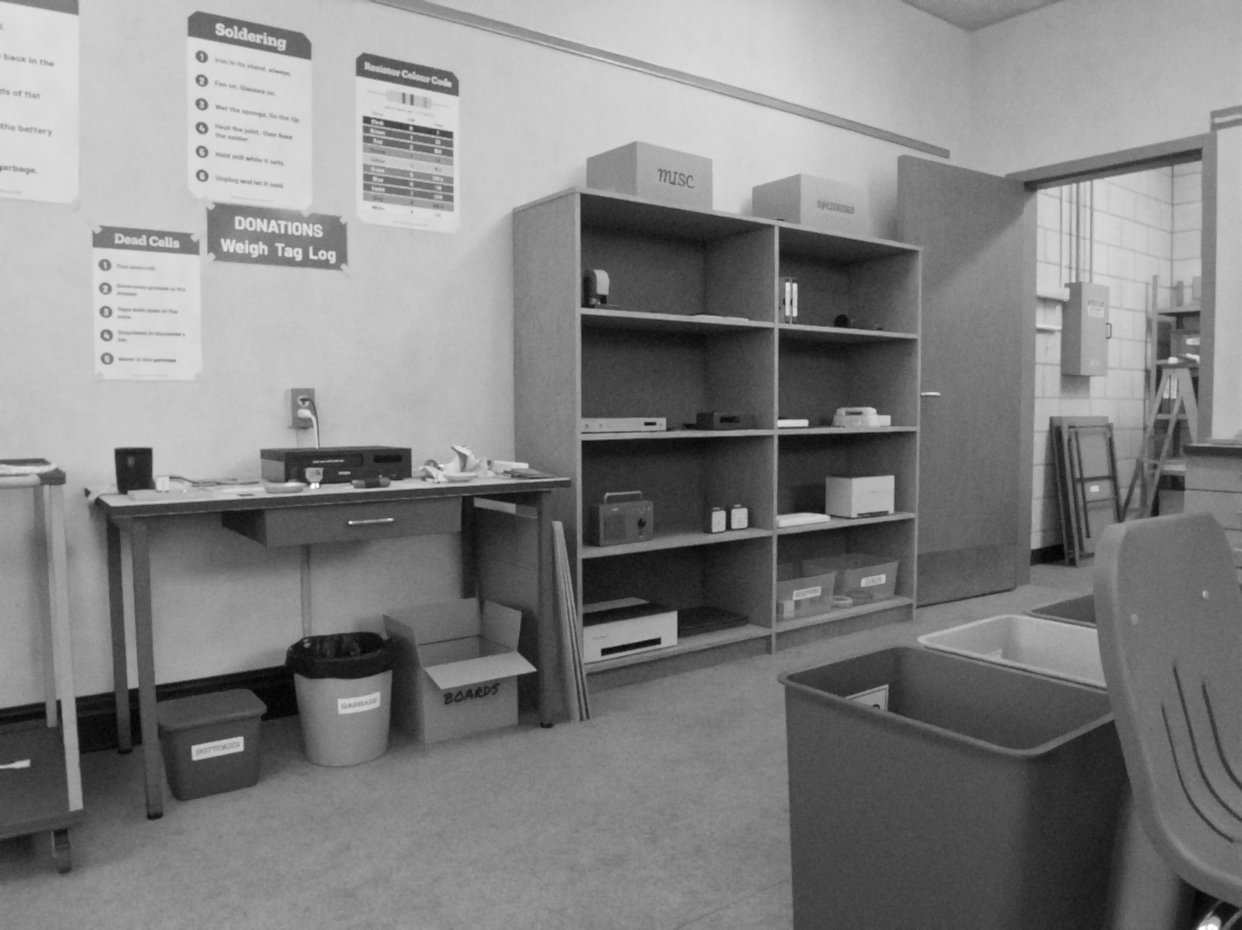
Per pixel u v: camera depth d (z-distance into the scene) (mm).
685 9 3560
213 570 2624
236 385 2636
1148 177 6047
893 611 3946
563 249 2892
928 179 4116
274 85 2647
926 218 4121
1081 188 5368
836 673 1508
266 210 2657
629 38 3406
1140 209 5985
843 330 3610
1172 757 1063
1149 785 977
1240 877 906
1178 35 3878
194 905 1678
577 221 2836
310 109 2715
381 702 2420
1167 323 6312
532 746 2525
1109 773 1244
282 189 2681
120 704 2417
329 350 2796
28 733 2257
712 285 3641
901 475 4004
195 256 2547
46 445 2351
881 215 4338
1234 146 3727
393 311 2913
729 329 3461
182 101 2501
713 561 3706
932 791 1203
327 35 2733
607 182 3138
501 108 3102
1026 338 4650
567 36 3243
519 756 2452
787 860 1870
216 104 2554
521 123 3152
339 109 2770
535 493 2662
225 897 1710
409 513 2375
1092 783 1214
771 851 1910
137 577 1995
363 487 2311
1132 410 6037
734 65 3729
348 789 2227
